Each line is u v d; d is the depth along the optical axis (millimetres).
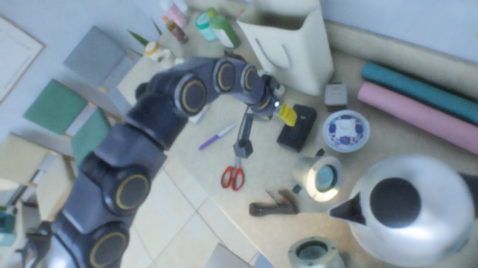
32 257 2075
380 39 504
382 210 264
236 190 613
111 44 1905
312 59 519
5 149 1719
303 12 512
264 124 667
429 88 465
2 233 1770
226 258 677
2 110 1707
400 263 294
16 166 1816
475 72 392
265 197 576
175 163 1965
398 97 484
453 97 436
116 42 2073
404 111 472
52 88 1738
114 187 180
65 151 2237
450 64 419
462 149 424
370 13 484
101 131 1823
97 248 176
